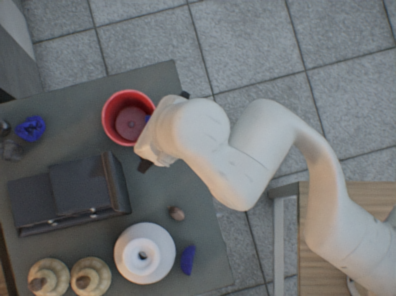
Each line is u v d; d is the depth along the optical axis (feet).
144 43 7.235
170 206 4.741
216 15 7.285
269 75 7.243
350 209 2.943
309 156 3.003
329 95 7.242
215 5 7.295
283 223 7.105
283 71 7.251
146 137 3.288
